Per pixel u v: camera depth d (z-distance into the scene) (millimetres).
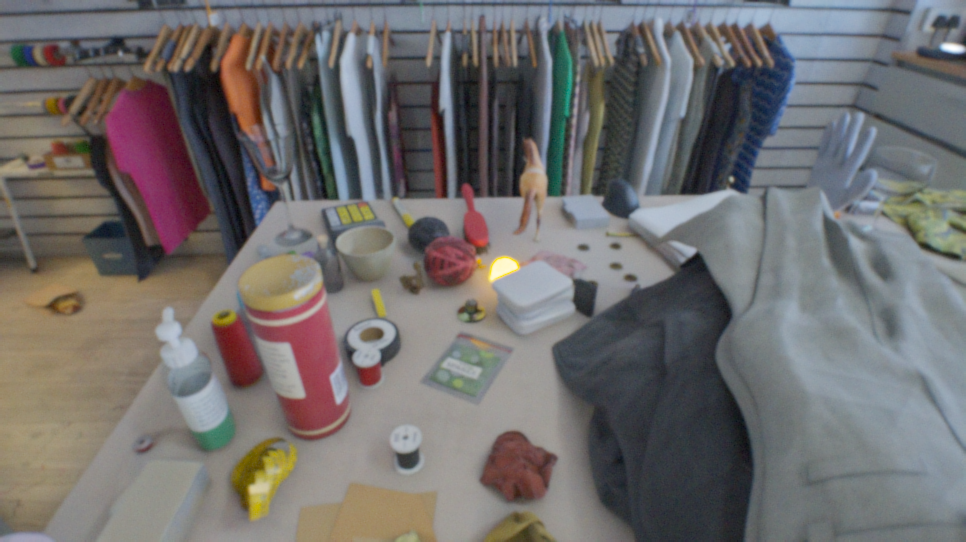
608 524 497
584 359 662
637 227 994
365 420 607
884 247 541
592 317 776
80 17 1874
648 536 443
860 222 1047
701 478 428
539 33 1664
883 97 1982
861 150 871
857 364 398
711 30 1716
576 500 519
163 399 632
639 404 507
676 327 539
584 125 1766
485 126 1674
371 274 835
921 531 286
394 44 1983
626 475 505
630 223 1017
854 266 522
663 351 536
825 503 319
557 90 1732
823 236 564
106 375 1789
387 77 2055
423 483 536
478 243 908
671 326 544
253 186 1864
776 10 1956
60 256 2478
